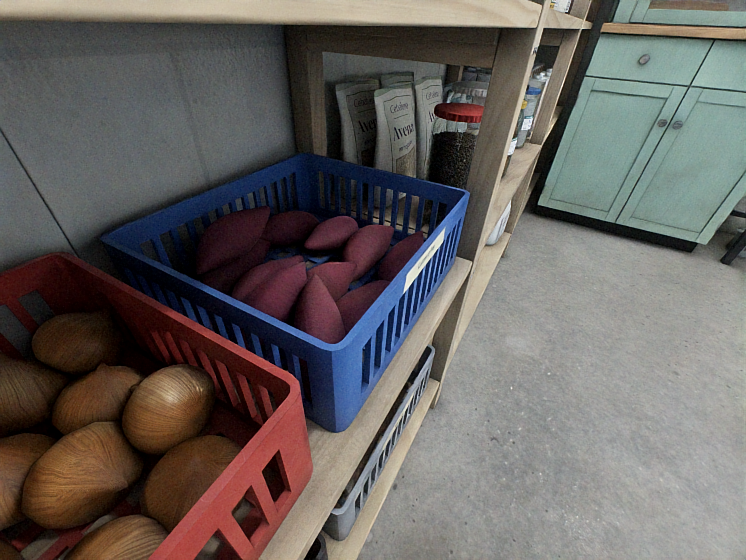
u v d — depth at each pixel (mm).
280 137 636
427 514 721
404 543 679
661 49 1277
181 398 273
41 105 339
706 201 1449
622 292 1358
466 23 200
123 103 400
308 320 346
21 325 385
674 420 919
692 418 926
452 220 467
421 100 775
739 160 1334
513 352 1086
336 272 456
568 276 1430
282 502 274
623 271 1476
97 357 327
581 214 1712
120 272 400
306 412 350
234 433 335
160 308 295
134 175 436
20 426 295
